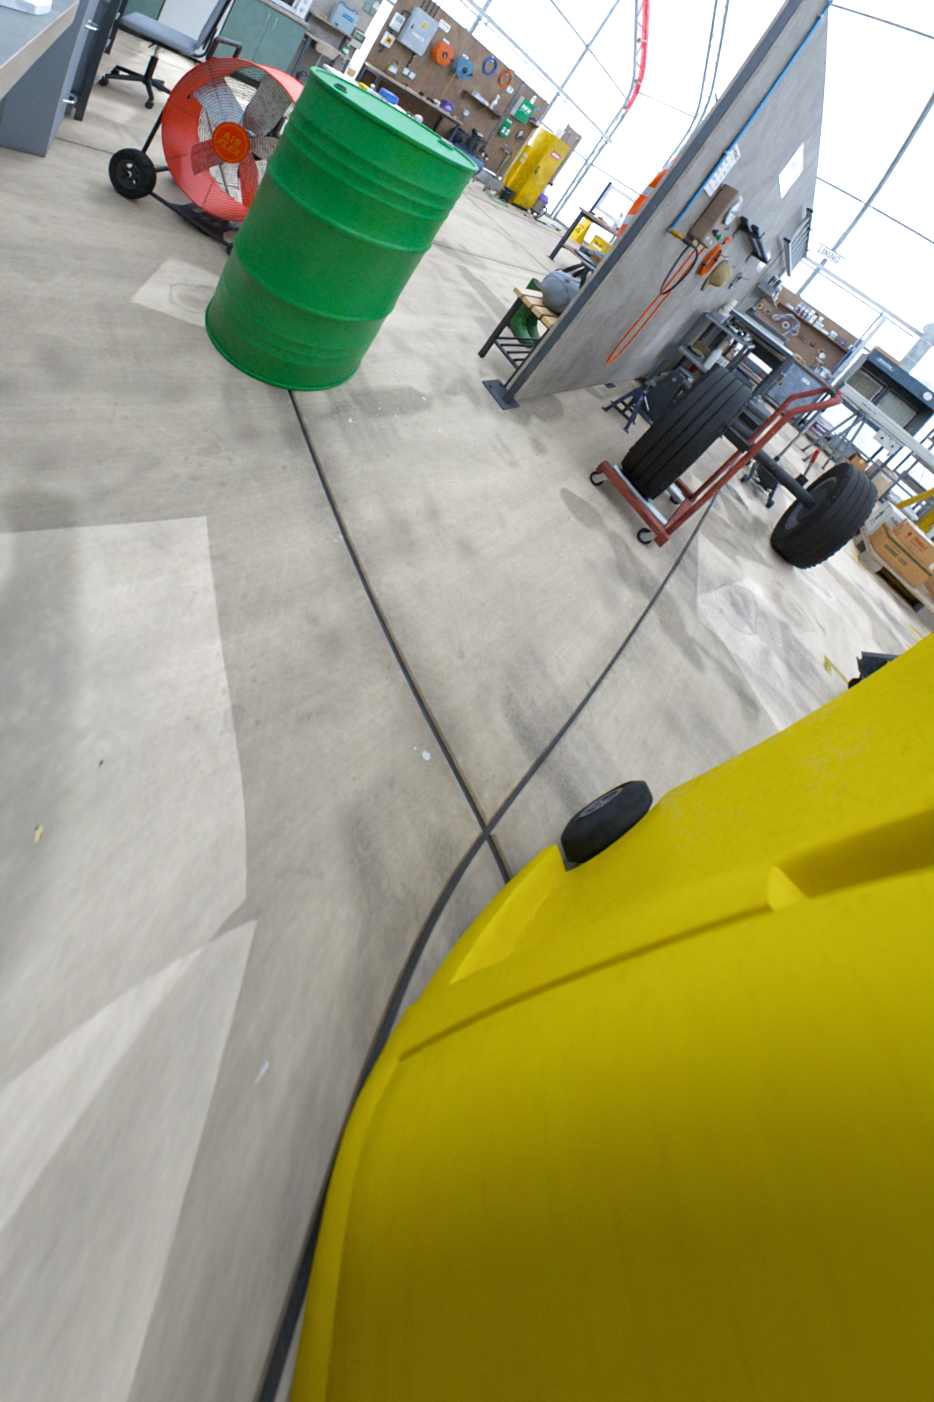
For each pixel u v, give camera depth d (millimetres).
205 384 1082
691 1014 218
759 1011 200
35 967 357
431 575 998
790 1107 188
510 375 2193
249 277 1131
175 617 624
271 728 567
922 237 5815
